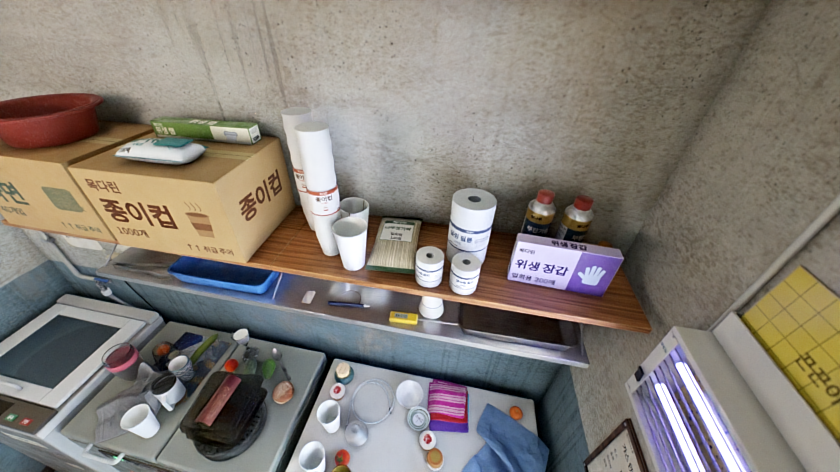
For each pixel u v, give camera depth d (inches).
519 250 29.57
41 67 38.37
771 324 19.11
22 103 35.53
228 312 63.59
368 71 30.85
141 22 32.61
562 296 30.29
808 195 18.32
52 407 49.86
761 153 21.60
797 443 16.47
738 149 23.48
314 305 38.73
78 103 37.65
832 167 17.31
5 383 50.98
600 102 28.33
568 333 34.79
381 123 33.69
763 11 22.82
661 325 29.23
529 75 28.23
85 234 36.32
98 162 30.42
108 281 65.78
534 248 29.01
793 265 18.62
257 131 35.09
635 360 32.41
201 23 31.43
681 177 29.22
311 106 34.18
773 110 21.15
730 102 24.79
